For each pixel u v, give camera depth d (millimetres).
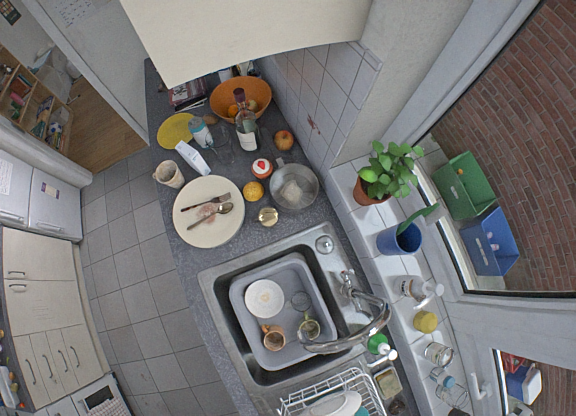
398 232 468
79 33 655
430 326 426
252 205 735
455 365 424
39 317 813
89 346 1121
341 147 515
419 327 446
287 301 789
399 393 515
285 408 505
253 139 699
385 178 422
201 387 1239
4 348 468
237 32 207
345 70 347
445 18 187
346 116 422
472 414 348
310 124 628
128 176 1779
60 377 717
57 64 1984
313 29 237
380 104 377
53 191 1311
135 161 1827
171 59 204
